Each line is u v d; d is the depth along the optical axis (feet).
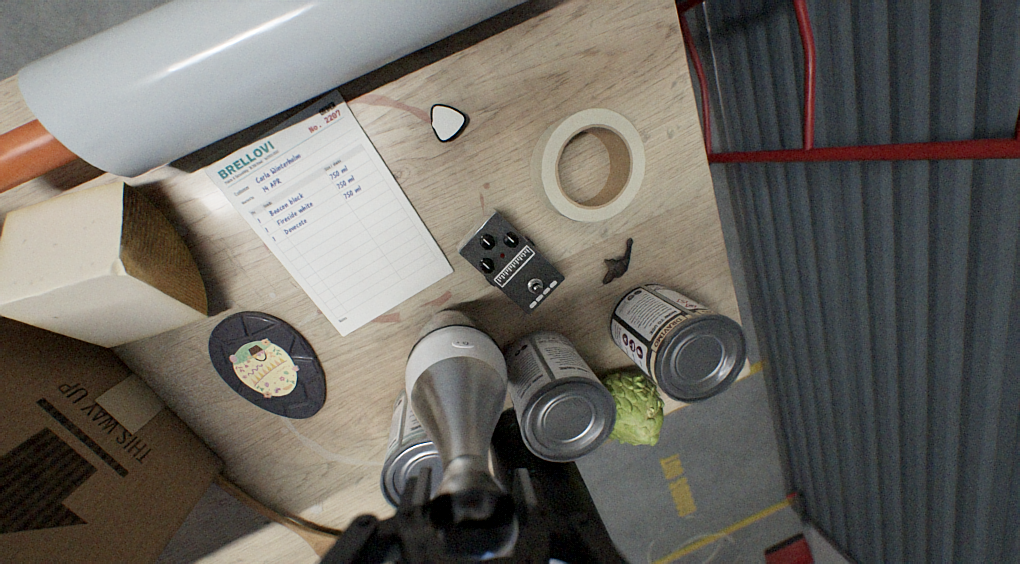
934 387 3.407
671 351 1.268
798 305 4.493
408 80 1.217
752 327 5.347
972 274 2.776
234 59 0.900
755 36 3.496
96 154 0.940
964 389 3.186
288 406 1.482
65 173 1.151
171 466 1.334
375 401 1.563
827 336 4.276
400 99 1.231
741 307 5.208
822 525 6.110
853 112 3.050
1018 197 2.382
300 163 1.230
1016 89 2.184
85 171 1.157
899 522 4.560
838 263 3.752
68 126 0.887
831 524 5.889
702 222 1.543
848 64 2.930
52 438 1.063
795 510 6.664
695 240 1.563
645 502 6.123
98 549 1.042
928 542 4.272
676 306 1.328
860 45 2.792
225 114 0.982
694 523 6.477
